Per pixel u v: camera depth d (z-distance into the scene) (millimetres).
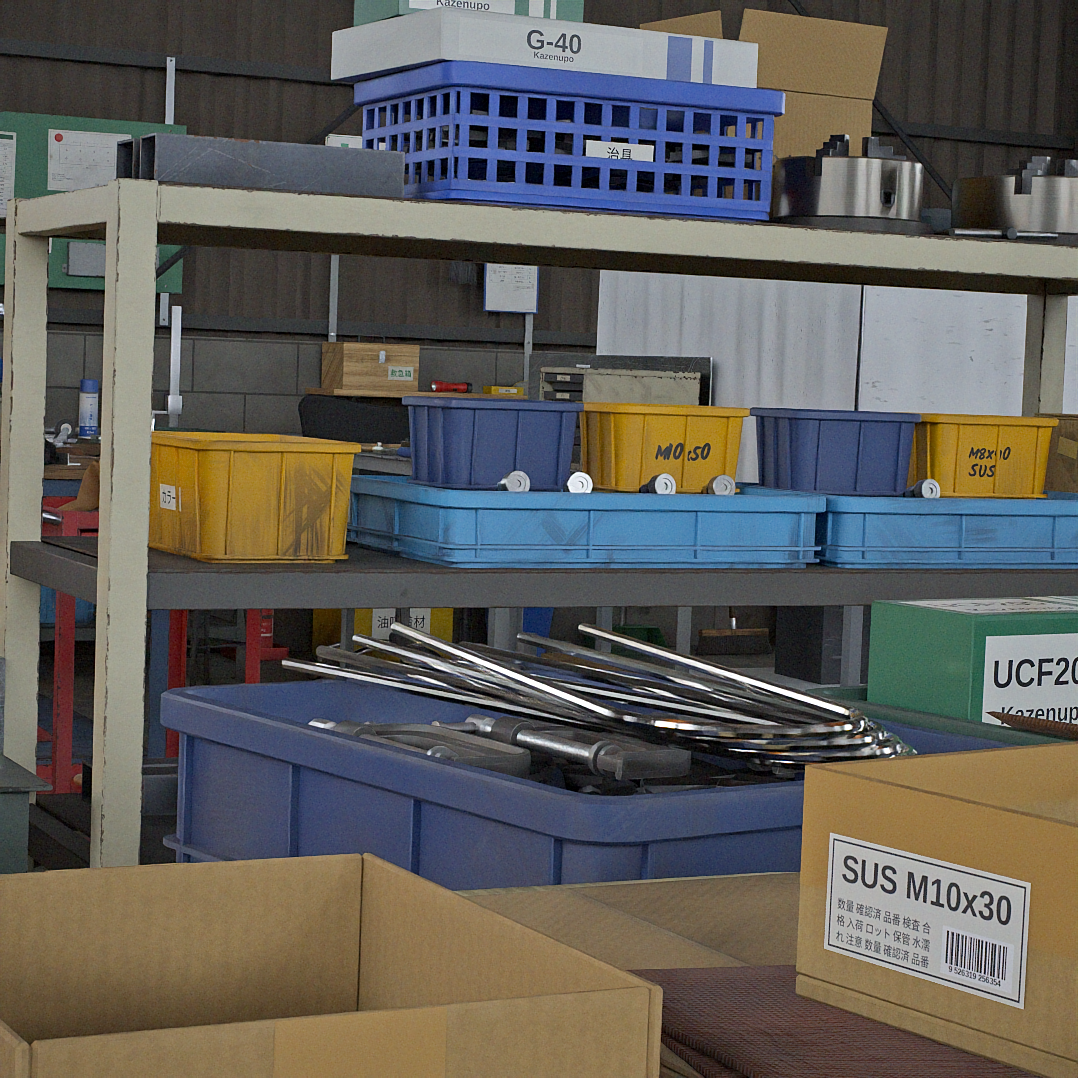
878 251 3240
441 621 9560
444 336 9910
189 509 3014
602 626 7456
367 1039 674
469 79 3028
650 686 1636
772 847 1346
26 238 3239
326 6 9705
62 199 3035
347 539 3331
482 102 3390
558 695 1450
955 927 843
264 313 9663
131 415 2831
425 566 3045
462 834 1370
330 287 9669
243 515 2976
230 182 2968
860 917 879
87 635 8575
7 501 3256
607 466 3352
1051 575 3396
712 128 3191
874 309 6158
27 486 3263
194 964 867
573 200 3114
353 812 1458
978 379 6298
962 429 3541
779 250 3177
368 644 1761
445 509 3053
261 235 3391
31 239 3241
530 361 7766
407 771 1390
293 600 2933
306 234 3418
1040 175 3457
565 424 3278
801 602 3230
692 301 6912
